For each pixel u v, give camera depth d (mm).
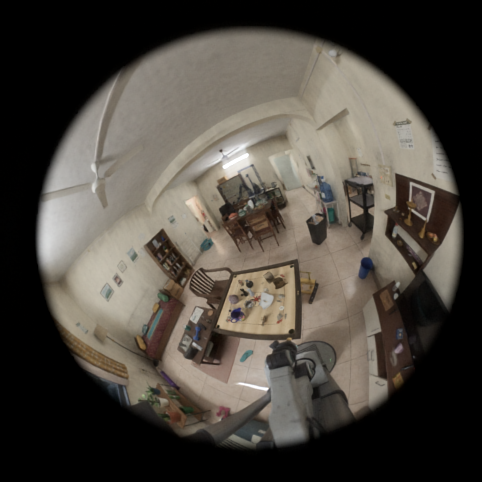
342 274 1293
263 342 1047
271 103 817
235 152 3766
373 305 439
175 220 3532
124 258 1544
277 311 820
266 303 929
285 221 3447
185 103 377
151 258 2386
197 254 4141
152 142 671
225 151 3057
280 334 624
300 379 117
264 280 1184
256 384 455
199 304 2112
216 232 5621
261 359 813
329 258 1672
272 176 4236
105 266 911
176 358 873
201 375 604
